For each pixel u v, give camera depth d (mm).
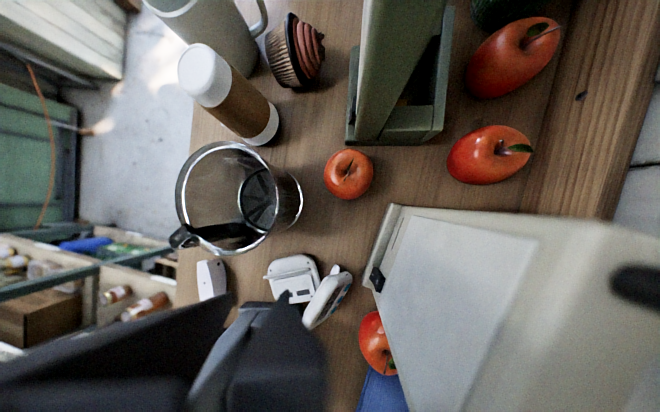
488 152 149
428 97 172
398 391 200
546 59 142
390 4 61
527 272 56
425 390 78
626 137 130
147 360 55
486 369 58
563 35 179
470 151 156
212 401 145
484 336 61
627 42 134
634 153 131
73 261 854
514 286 57
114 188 1422
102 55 1222
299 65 184
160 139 1319
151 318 62
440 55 156
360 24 211
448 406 66
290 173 237
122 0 1216
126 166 1388
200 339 77
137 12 1289
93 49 1178
